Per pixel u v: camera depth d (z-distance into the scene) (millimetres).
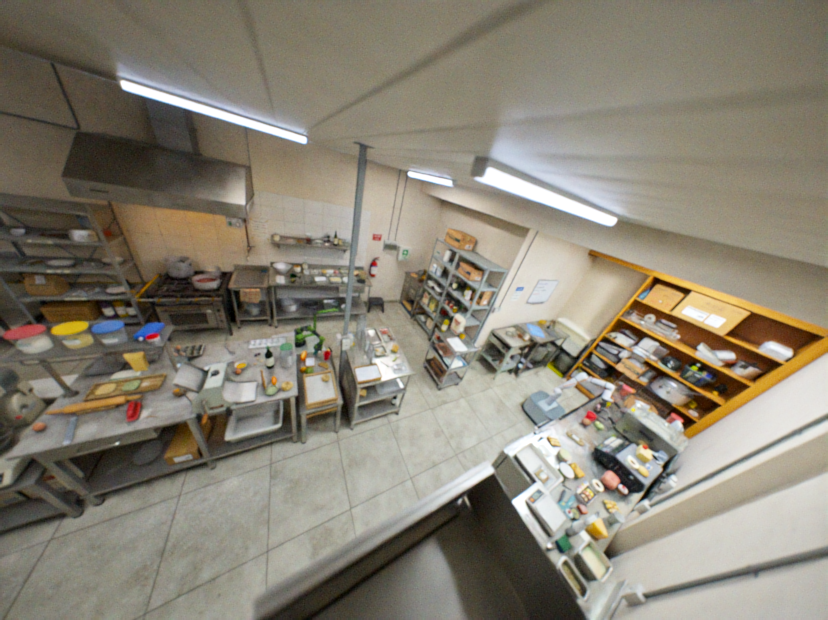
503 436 3093
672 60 175
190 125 2523
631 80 209
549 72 230
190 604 1460
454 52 242
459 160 998
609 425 2814
